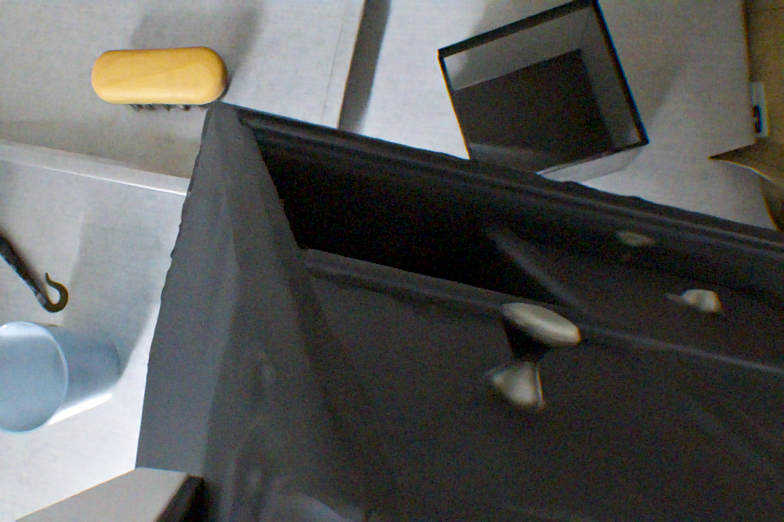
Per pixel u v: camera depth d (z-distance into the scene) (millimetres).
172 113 555
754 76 437
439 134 493
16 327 586
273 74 532
